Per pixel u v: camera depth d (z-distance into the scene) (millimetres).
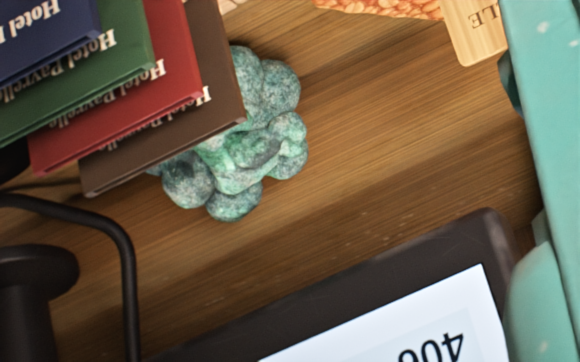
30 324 643
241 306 808
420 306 509
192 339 548
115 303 745
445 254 514
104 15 393
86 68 389
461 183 741
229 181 538
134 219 658
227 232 705
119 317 765
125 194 631
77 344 783
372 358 510
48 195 609
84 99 390
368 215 742
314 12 540
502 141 708
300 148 544
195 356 543
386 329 512
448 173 724
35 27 367
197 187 551
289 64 570
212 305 792
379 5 520
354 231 756
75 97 387
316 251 766
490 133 694
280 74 546
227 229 702
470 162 720
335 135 643
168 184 553
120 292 733
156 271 723
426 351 502
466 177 736
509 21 51
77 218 589
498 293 500
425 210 760
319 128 631
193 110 434
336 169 677
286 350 526
